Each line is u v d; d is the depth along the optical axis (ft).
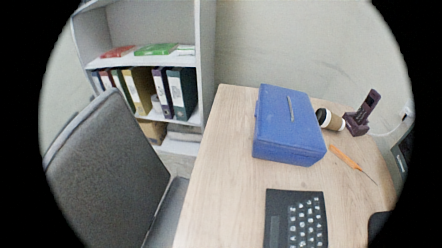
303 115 1.093
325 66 2.501
